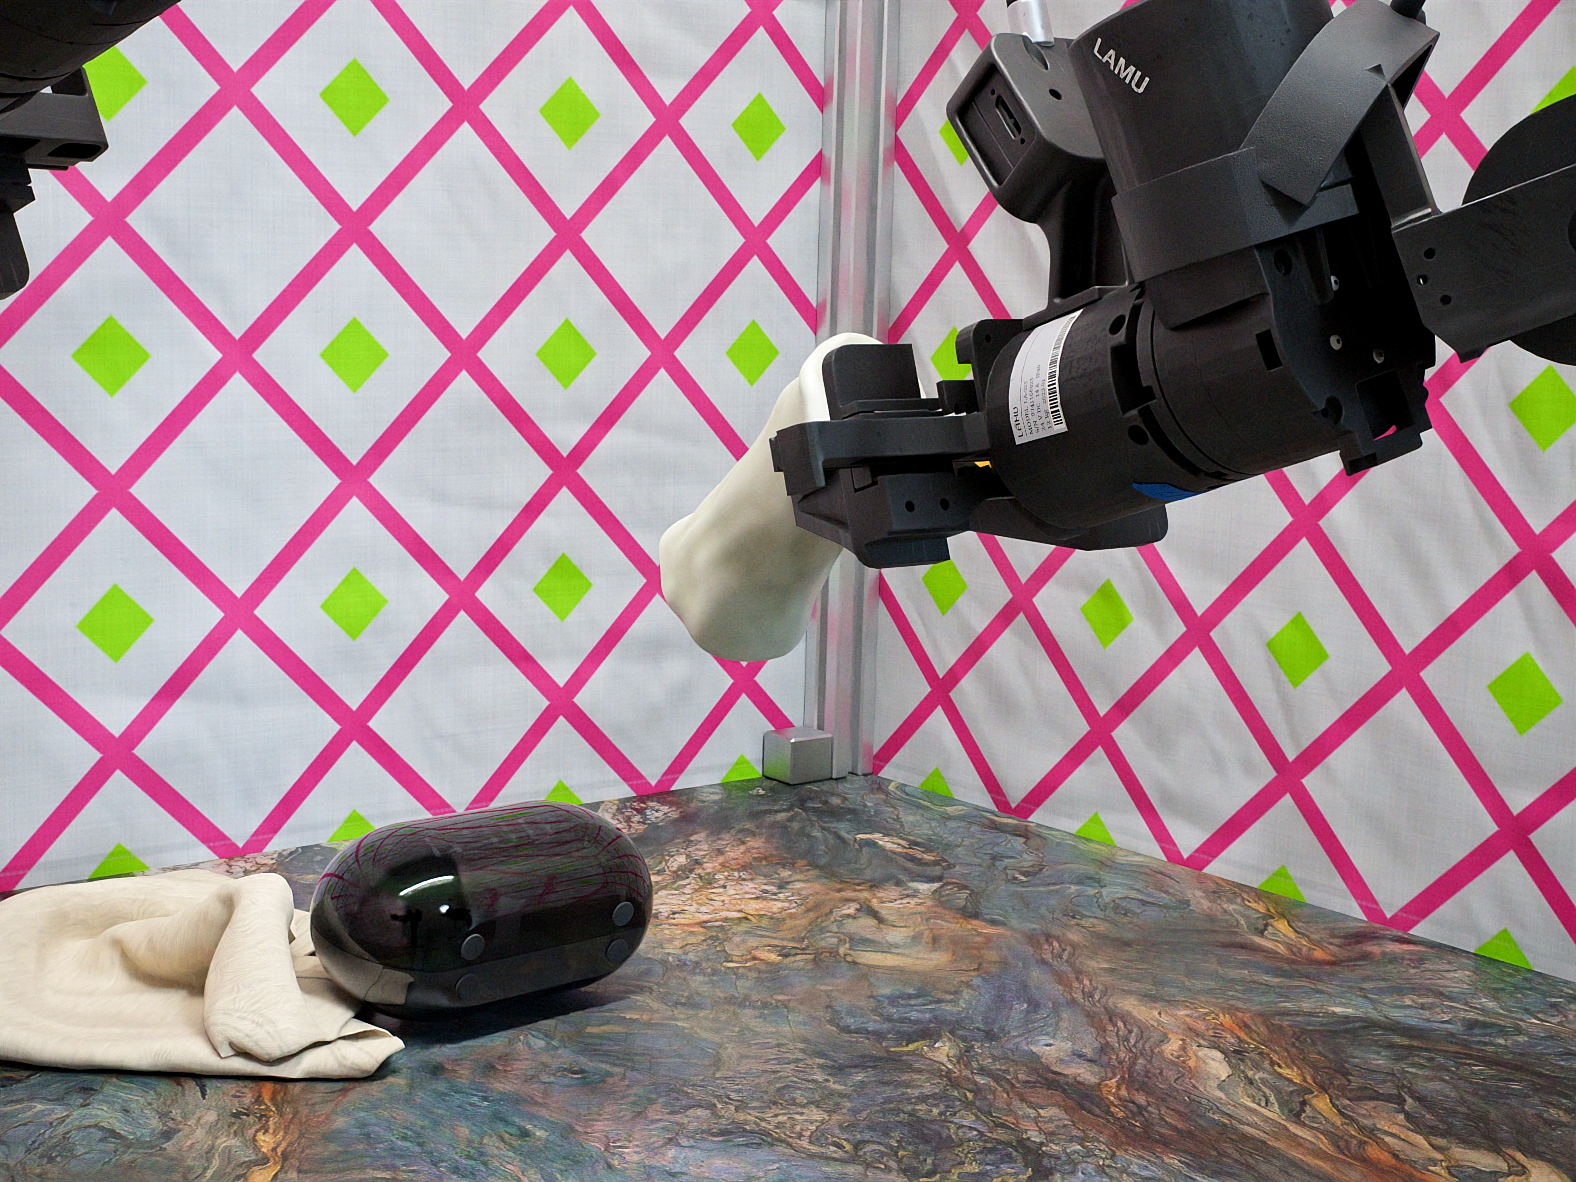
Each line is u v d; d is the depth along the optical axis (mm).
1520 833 983
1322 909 1066
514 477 1172
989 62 604
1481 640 992
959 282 1231
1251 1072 848
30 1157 737
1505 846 990
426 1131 768
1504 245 505
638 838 1158
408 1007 844
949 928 1018
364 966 837
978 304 1221
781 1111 795
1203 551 1111
